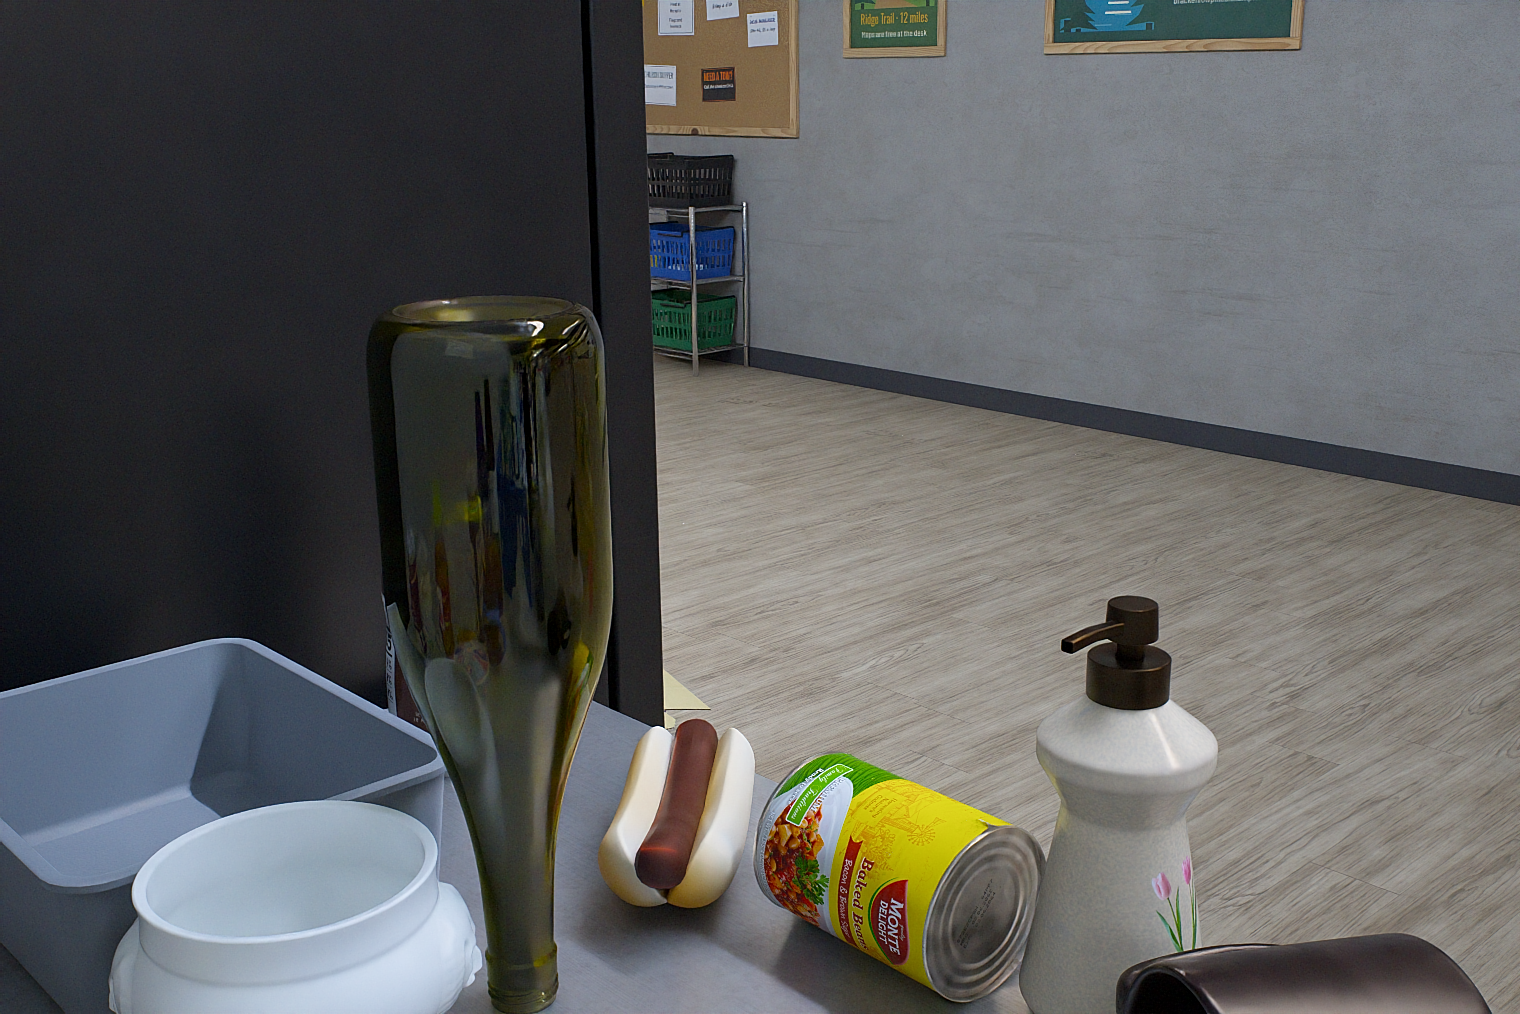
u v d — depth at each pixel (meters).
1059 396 5.850
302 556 0.946
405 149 0.943
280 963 0.534
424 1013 0.565
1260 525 4.536
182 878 0.602
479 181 0.981
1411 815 2.787
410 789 0.690
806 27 6.426
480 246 0.991
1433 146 4.684
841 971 0.679
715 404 6.274
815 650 3.616
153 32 0.832
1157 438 5.567
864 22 6.189
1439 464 4.845
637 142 1.058
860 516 4.685
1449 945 2.377
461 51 0.957
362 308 0.943
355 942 0.545
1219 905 2.499
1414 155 4.730
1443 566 4.147
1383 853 2.655
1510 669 3.444
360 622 0.982
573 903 0.738
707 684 3.426
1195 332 5.384
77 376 0.838
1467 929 2.420
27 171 0.803
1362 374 4.977
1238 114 5.118
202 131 0.859
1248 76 5.068
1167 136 5.321
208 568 0.907
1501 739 3.092
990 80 5.809
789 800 0.693
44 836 0.798
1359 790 2.885
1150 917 0.600
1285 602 3.890
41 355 0.824
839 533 4.518
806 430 5.803
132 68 0.828
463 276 0.986
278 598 0.941
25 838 0.793
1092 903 0.604
